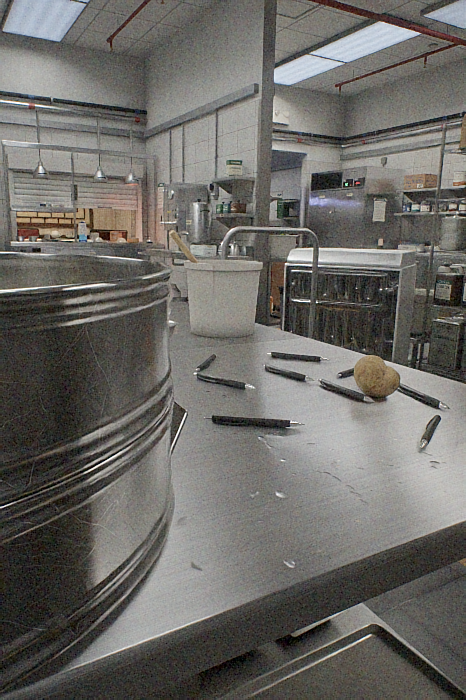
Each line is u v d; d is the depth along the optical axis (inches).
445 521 19.78
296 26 216.97
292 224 385.38
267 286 195.35
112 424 13.20
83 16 211.18
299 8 199.63
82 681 13.03
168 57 237.74
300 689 37.31
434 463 24.83
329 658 40.20
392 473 23.70
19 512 11.08
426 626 57.85
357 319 129.67
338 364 43.49
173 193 210.19
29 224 380.57
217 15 197.17
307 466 24.24
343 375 39.33
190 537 18.41
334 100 321.84
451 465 24.65
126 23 203.65
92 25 220.27
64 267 25.82
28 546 11.52
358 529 19.12
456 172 252.44
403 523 19.58
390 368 34.76
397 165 295.57
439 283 144.61
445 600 62.06
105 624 14.26
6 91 233.69
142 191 274.68
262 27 173.00
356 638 42.07
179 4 198.25
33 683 12.39
